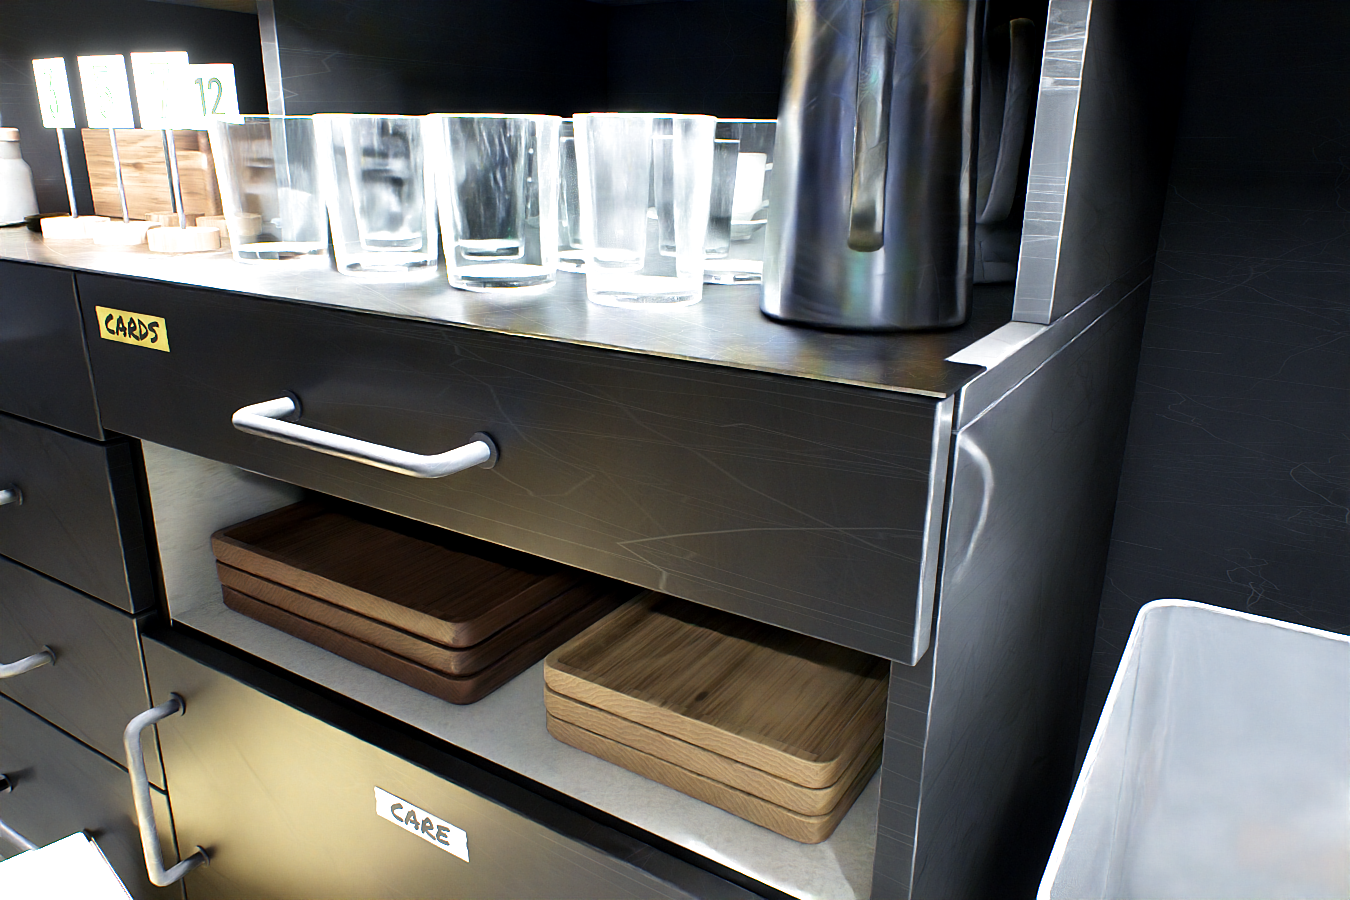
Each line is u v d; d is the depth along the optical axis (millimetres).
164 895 769
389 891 589
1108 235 557
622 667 557
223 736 652
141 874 783
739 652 575
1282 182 731
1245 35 720
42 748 828
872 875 417
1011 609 496
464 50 835
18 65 915
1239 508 803
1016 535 473
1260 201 741
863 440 345
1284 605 804
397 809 561
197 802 697
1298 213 731
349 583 611
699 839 478
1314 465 767
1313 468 768
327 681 612
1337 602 782
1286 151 725
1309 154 718
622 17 994
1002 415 401
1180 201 770
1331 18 691
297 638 664
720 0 933
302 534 721
